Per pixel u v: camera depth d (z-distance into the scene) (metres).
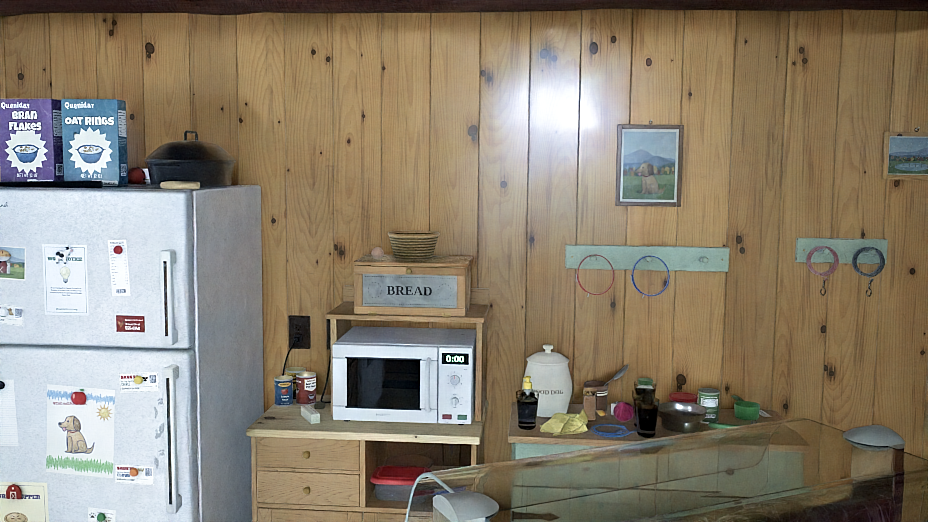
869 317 3.239
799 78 3.176
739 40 3.180
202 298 2.761
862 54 3.150
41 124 2.874
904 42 3.134
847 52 3.153
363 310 3.073
